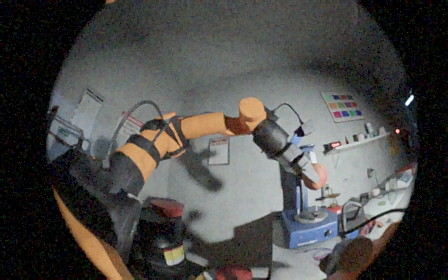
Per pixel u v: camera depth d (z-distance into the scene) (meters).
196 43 1.046
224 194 0.959
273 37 0.950
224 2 0.486
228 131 0.331
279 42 1.005
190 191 1.082
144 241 0.378
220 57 1.303
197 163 1.192
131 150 0.135
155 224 0.492
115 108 0.634
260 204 0.821
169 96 1.455
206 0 0.468
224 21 0.780
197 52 1.186
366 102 0.661
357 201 0.381
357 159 0.589
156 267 0.266
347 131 0.731
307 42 0.875
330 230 0.212
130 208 0.070
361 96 0.721
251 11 0.634
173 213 0.598
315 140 0.857
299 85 1.144
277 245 0.327
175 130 0.284
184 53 1.163
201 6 0.540
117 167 0.092
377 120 0.515
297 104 1.060
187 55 1.205
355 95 0.774
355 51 0.536
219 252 0.698
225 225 0.825
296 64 1.289
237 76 1.580
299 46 0.981
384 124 0.421
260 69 1.489
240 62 1.390
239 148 1.096
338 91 0.900
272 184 0.859
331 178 0.670
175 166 1.288
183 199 1.068
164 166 1.252
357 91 0.768
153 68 1.086
